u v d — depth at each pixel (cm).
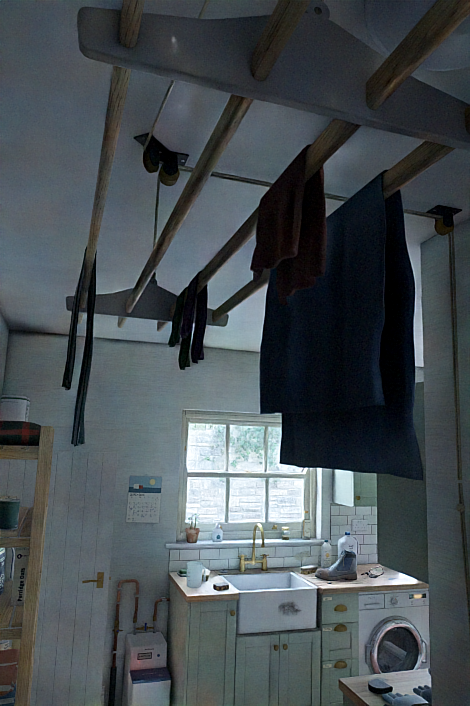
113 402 395.0
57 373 385.8
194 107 118.2
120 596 376.6
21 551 217.3
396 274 63.2
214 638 336.2
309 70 46.4
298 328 79.6
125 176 150.6
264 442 445.3
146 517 389.8
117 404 395.7
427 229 179.8
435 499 173.5
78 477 365.4
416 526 184.4
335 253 72.3
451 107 50.9
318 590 365.7
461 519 150.8
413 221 173.8
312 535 437.4
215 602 338.9
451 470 167.6
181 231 189.1
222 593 339.8
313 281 60.5
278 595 354.9
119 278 247.8
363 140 128.7
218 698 331.5
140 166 144.8
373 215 64.4
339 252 72.1
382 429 64.3
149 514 390.8
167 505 396.1
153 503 392.8
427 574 177.0
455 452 166.6
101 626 353.8
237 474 427.7
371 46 98.3
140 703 331.7
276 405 85.9
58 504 360.0
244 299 113.6
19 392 375.9
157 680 335.0
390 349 63.6
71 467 365.5
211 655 334.1
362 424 67.0
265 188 154.8
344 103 47.1
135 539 385.4
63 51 102.4
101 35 40.8
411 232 182.8
